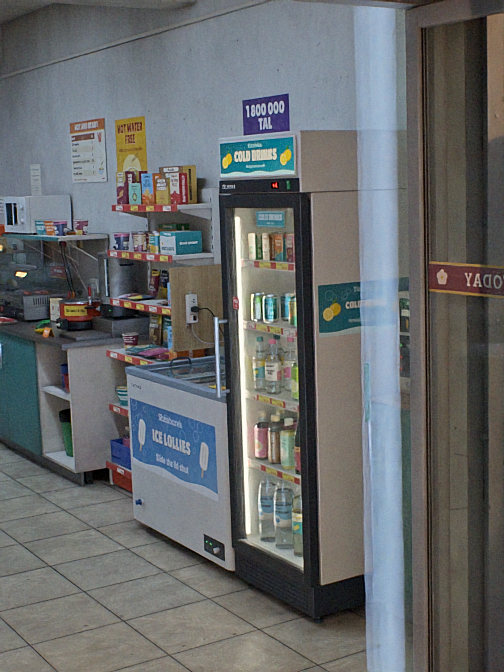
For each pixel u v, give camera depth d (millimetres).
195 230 5809
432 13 2889
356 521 4348
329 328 4178
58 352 6797
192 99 5924
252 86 5404
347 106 4773
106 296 6516
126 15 6492
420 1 2926
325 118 4919
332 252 4150
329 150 4095
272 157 4169
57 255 7801
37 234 7398
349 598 4369
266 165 4211
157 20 6170
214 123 5752
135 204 6036
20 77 8064
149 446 5371
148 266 6456
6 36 8226
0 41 8312
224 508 4791
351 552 4350
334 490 4272
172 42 6048
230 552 4800
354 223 4192
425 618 3183
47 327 7043
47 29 7538
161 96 6222
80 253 7444
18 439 7133
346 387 4252
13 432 7203
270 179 4204
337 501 4286
